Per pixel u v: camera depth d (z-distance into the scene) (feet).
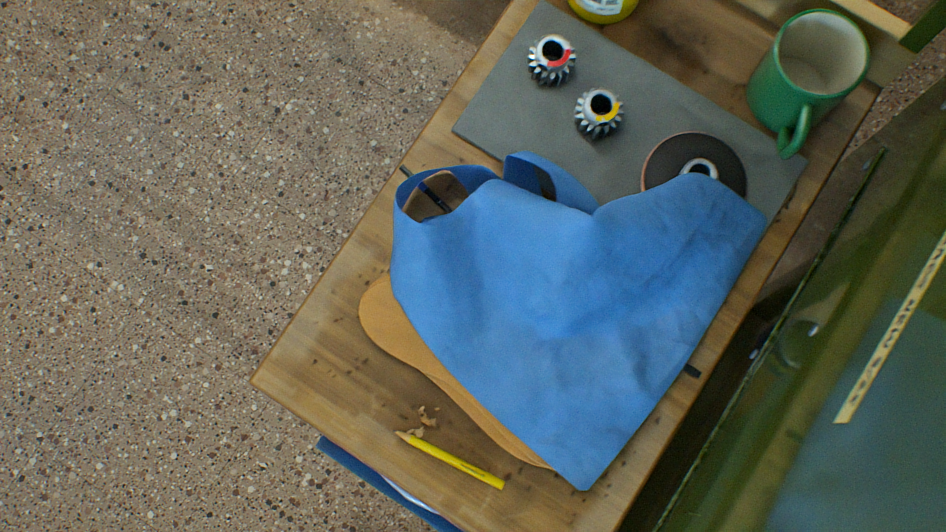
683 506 2.740
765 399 2.587
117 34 5.975
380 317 2.783
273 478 5.461
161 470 5.471
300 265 5.694
